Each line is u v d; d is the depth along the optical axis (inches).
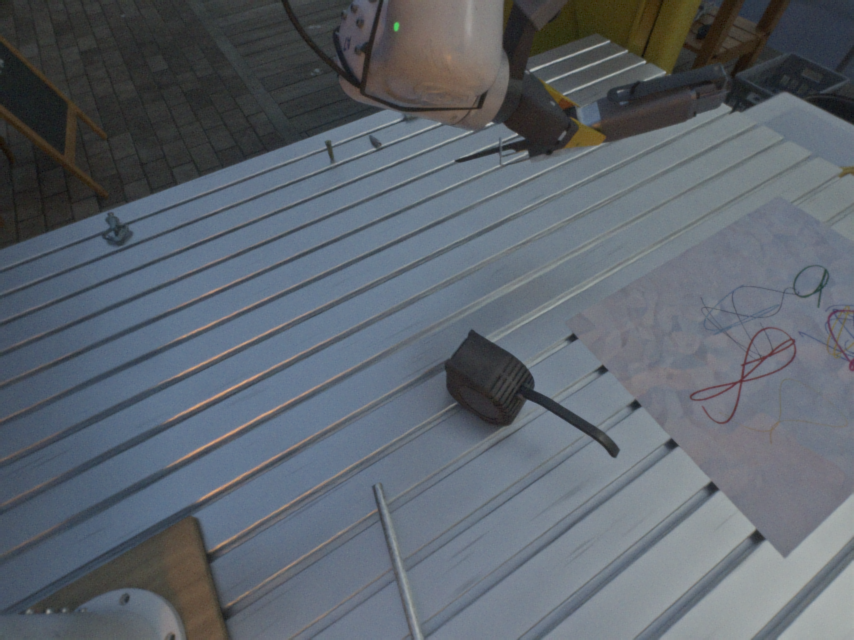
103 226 25.50
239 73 95.82
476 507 16.53
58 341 21.15
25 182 76.94
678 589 14.92
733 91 79.74
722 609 14.58
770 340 20.17
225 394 19.57
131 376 19.99
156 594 14.67
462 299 21.93
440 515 16.41
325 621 15.06
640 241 23.78
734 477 16.88
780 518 16.05
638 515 16.23
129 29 109.27
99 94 92.49
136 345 20.91
